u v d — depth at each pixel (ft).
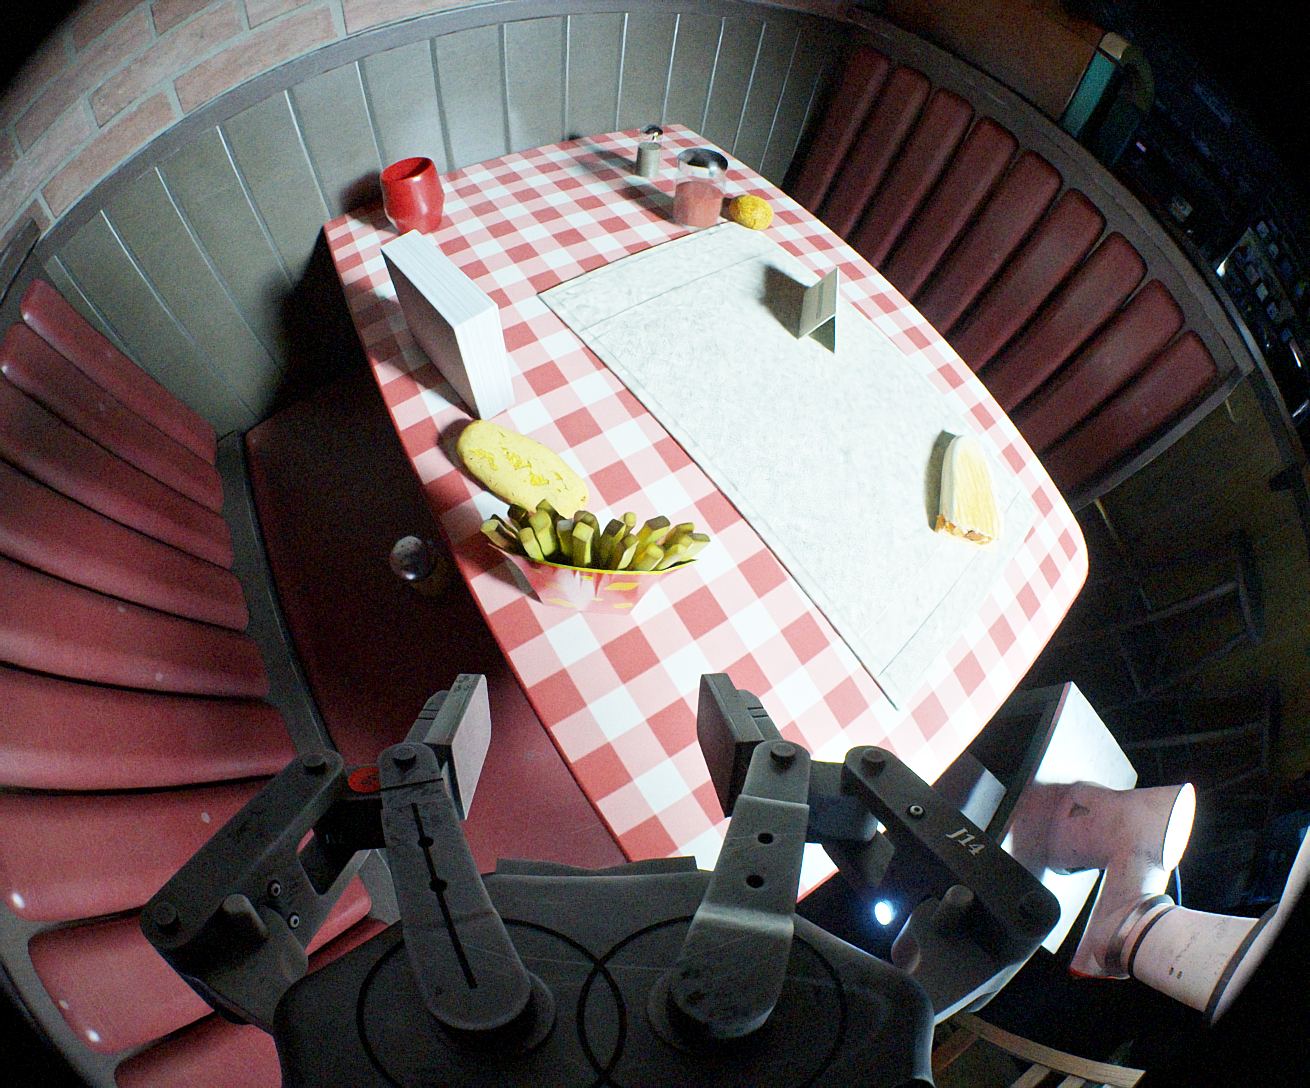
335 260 1.684
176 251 1.341
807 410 1.506
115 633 0.979
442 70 1.410
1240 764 1.899
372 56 1.167
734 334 1.600
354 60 1.133
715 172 1.540
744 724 0.344
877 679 1.214
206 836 0.940
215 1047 0.375
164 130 0.813
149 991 0.344
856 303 1.755
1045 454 2.414
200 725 1.202
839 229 2.951
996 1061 1.169
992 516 1.348
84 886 0.392
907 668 1.229
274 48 0.851
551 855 1.805
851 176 2.600
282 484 2.301
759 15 1.620
